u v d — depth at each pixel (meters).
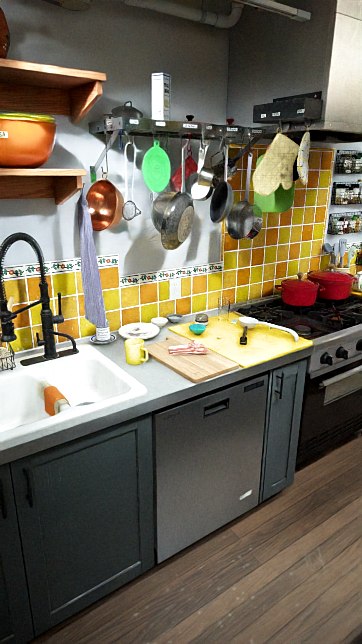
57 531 1.492
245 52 2.040
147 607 1.772
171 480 1.748
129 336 2.052
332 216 2.954
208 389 1.692
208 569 1.941
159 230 2.049
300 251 2.845
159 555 1.833
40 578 1.497
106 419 1.443
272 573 1.925
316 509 2.289
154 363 1.821
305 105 1.705
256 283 2.685
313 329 2.303
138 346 1.775
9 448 1.266
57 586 1.560
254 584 1.873
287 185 1.903
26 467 1.345
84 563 1.606
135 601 1.796
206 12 1.808
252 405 1.923
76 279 1.979
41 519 1.440
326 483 2.478
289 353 1.935
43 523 1.449
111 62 1.815
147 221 2.123
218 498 1.965
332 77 1.729
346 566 1.963
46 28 1.642
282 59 1.881
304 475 2.543
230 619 1.728
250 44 2.007
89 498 1.534
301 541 2.092
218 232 2.406
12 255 1.795
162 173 1.751
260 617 1.737
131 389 1.580
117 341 2.051
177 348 1.878
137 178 2.029
